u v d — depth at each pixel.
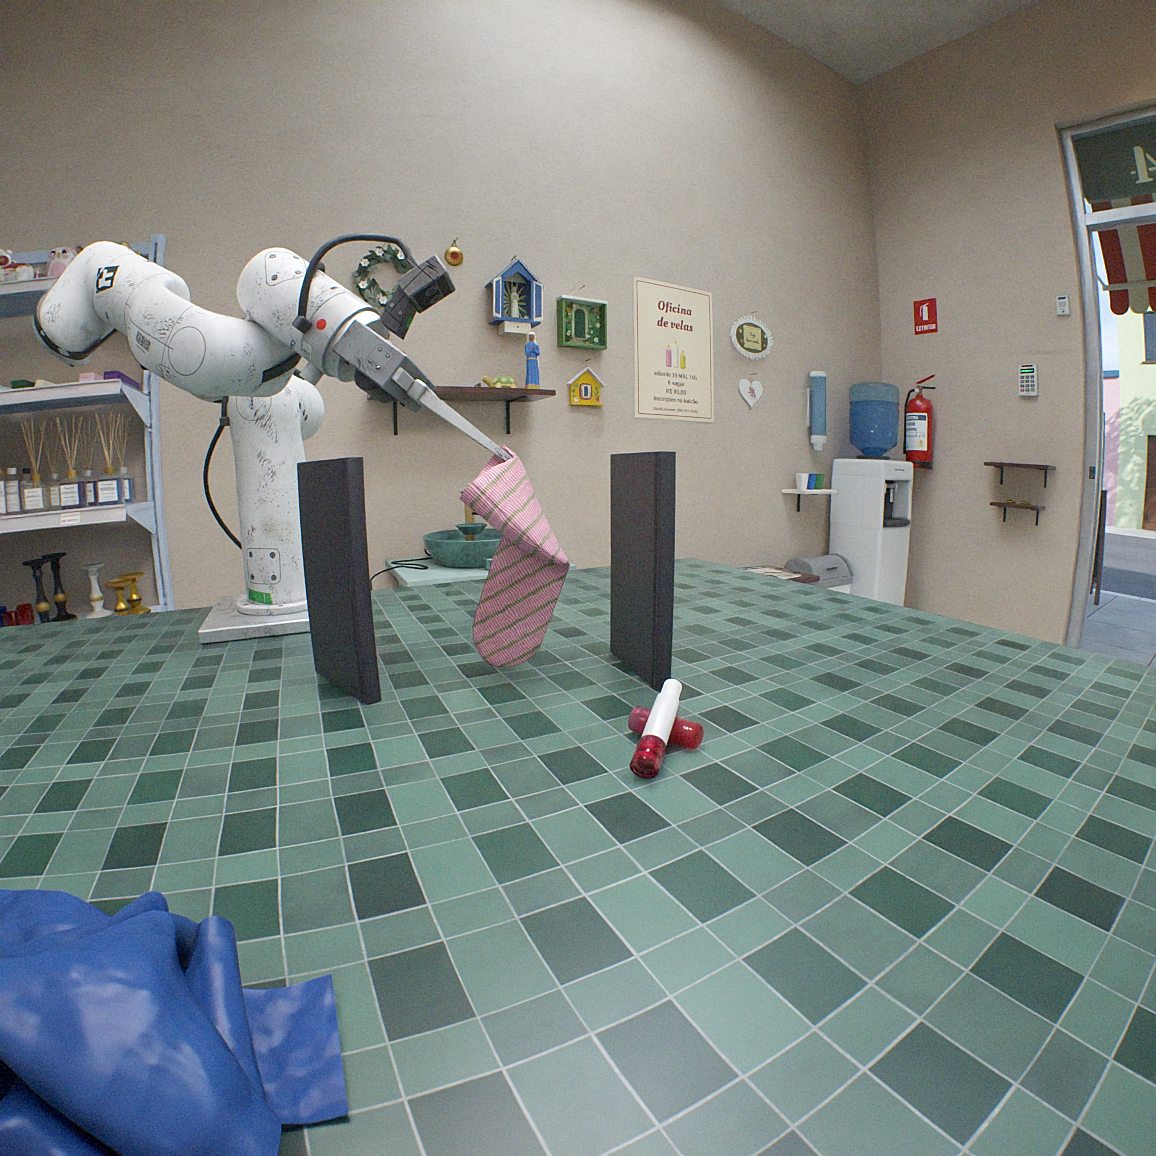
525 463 2.054
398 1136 0.114
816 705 0.428
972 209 2.263
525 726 0.407
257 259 0.426
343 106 1.507
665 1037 0.155
